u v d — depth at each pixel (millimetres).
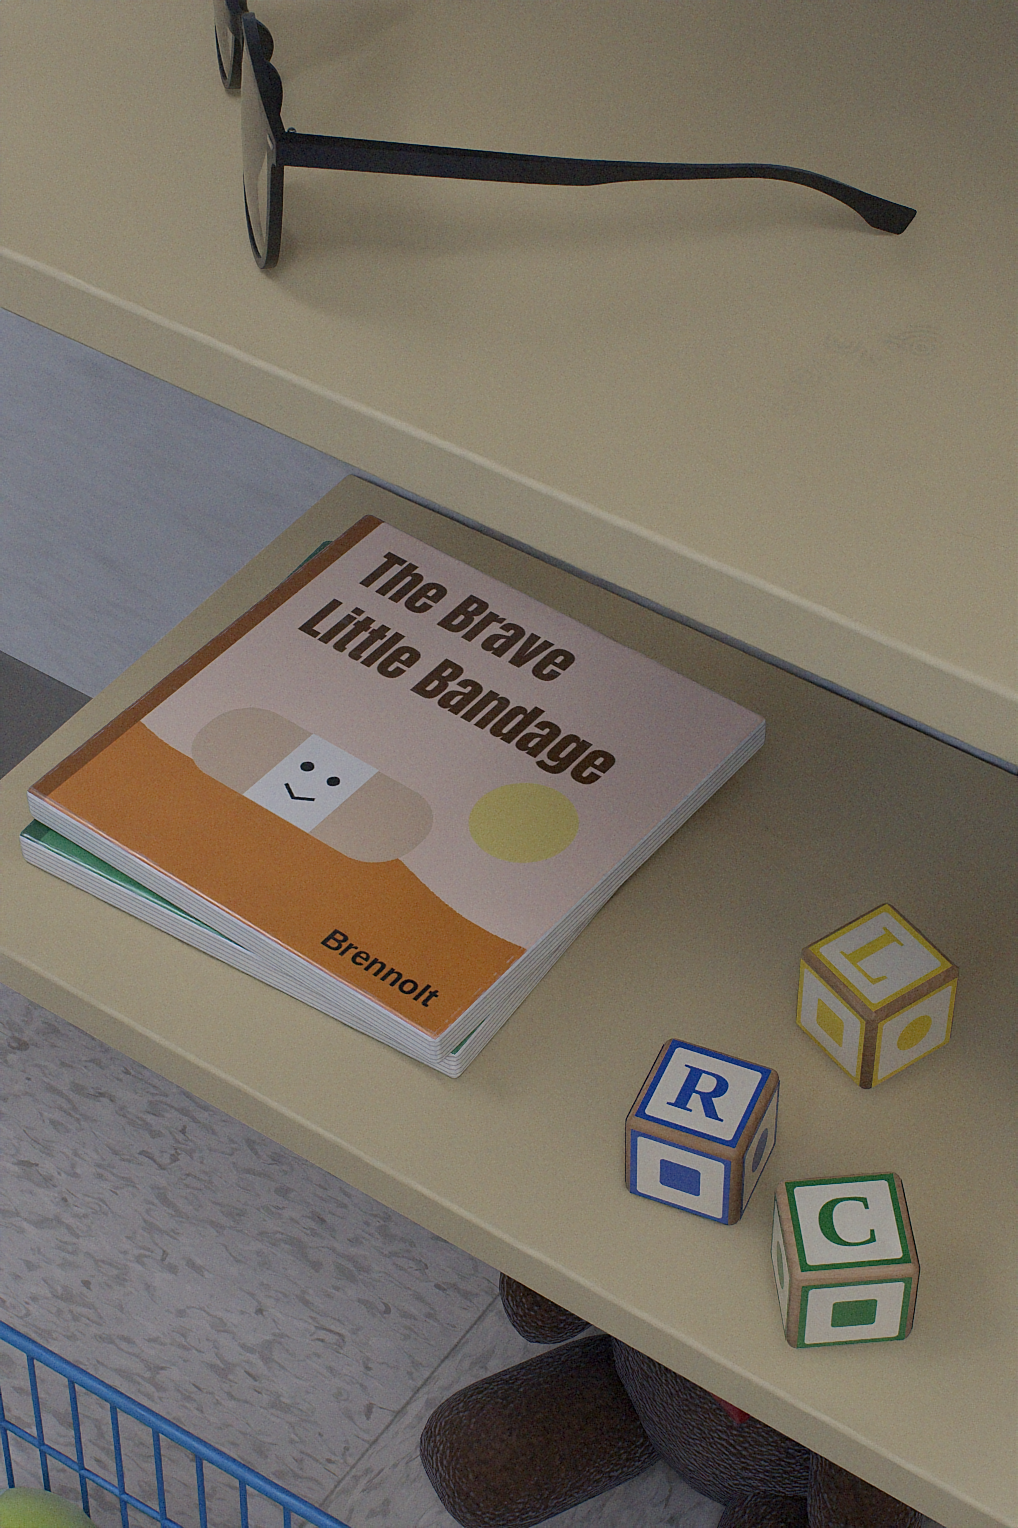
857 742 968
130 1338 1169
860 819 944
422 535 1043
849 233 689
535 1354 1160
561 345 662
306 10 762
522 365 657
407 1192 852
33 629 1270
